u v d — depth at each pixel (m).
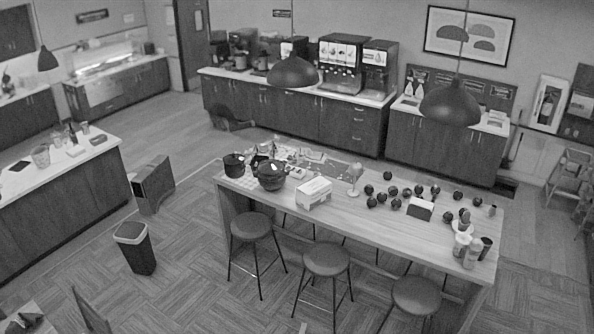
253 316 2.663
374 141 4.572
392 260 3.185
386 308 2.712
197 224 3.642
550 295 2.654
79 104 5.644
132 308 2.659
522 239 3.325
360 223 2.301
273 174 2.490
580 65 3.270
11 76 5.340
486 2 3.597
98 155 3.364
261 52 5.323
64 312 2.537
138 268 2.939
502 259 3.103
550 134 3.797
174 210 3.841
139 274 2.996
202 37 7.205
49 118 5.766
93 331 2.003
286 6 5.081
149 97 7.057
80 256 3.137
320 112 4.833
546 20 3.300
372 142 4.596
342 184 2.700
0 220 2.536
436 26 4.041
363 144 4.687
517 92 3.857
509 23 3.536
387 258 3.210
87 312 1.825
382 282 2.958
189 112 6.333
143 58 6.780
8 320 1.648
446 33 4.013
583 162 3.336
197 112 6.323
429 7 3.967
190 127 5.759
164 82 7.191
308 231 3.563
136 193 3.573
